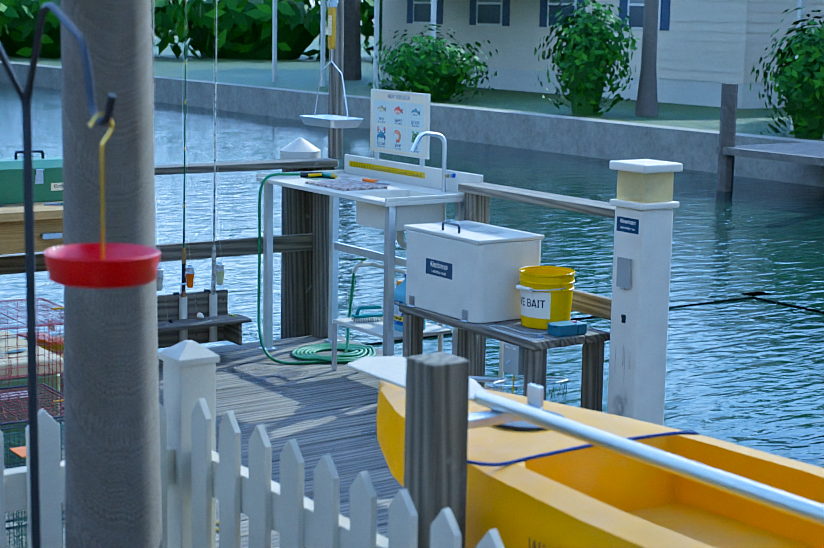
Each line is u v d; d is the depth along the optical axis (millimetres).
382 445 3632
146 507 3020
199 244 8201
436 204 7442
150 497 3032
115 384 2944
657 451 2665
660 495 3266
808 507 2390
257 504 3310
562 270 6793
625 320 6379
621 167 6299
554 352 11036
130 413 2965
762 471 3136
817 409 9558
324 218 8509
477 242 6672
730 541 3038
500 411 3005
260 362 7983
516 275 6810
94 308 2917
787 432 9011
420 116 7821
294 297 8634
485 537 2654
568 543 2761
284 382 7563
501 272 6761
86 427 2955
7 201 7190
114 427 2955
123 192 2899
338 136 8501
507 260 6770
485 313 6743
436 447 2900
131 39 2874
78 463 2978
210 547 3531
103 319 2917
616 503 3198
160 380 7556
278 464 6194
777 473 3108
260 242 8104
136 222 2929
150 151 2966
